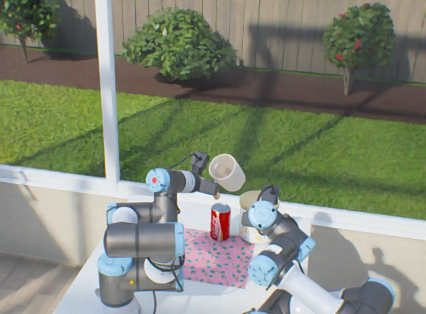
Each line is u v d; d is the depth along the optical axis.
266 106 4.933
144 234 1.203
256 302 1.584
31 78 5.398
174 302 1.573
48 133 4.273
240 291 1.624
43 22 5.379
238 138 4.299
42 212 2.769
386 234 2.417
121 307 1.434
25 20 5.355
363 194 3.598
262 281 1.140
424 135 4.493
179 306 1.559
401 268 2.488
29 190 2.724
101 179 2.674
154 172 1.422
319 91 5.331
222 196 2.567
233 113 4.766
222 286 1.641
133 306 1.459
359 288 1.181
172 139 4.256
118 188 2.648
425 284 2.500
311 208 2.498
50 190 2.698
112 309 1.432
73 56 6.090
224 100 5.033
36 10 5.344
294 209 2.502
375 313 1.107
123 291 1.414
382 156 4.109
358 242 2.475
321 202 3.483
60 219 2.765
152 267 1.340
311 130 4.502
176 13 5.176
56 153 3.981
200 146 4.160
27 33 5.540
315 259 2.561
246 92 5.240
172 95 5.105
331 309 1.100
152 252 1.208
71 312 1.524
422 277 2.487
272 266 1.127
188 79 5.522
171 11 5.234
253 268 1.141
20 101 4.874
